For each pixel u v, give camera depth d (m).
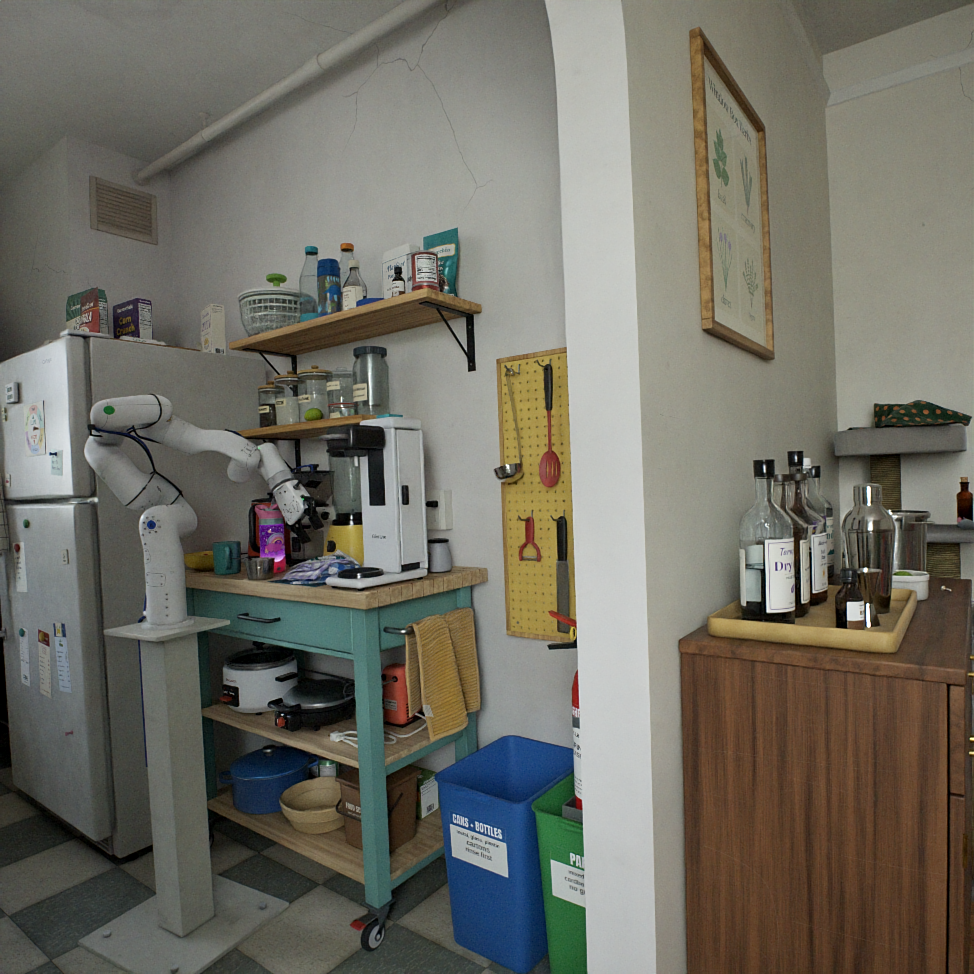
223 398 2.360
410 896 1.862
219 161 2.725
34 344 2.875
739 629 1.035
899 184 2.183
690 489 1.141
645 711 0.994
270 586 1.788
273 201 2.519
